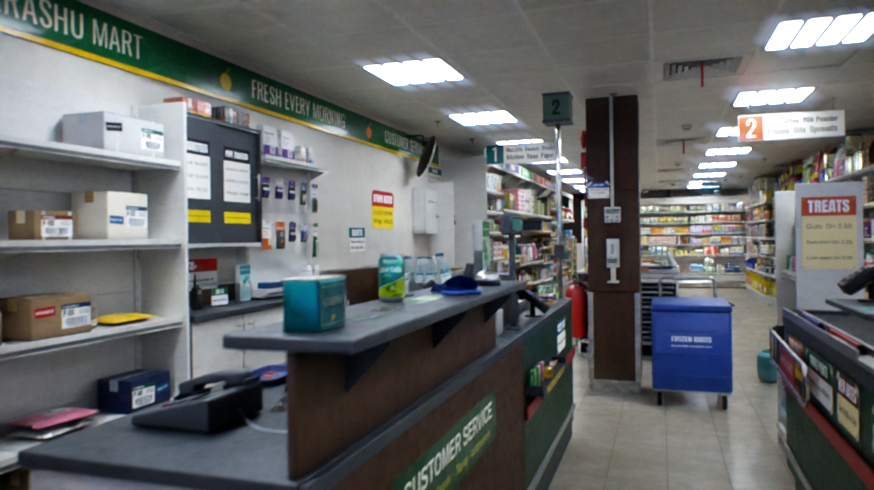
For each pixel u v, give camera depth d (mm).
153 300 3110
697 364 4690
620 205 5228
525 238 12156
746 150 8670
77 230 2534
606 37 3689
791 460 3079
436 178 7484
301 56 3986
